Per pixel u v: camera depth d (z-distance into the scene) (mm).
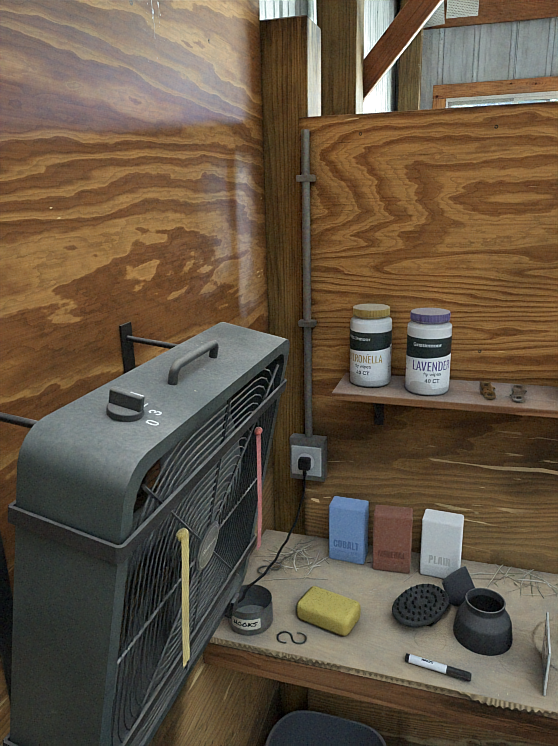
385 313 1404
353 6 1976
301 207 1486
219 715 1519
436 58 4062
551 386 1419
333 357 1572
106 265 925
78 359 874
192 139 1173
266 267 1641
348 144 1411
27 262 761
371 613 1424
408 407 1547
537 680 1220
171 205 1109
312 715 1789
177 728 1283
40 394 800
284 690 2064
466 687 1207
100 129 888
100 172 895
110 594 573
